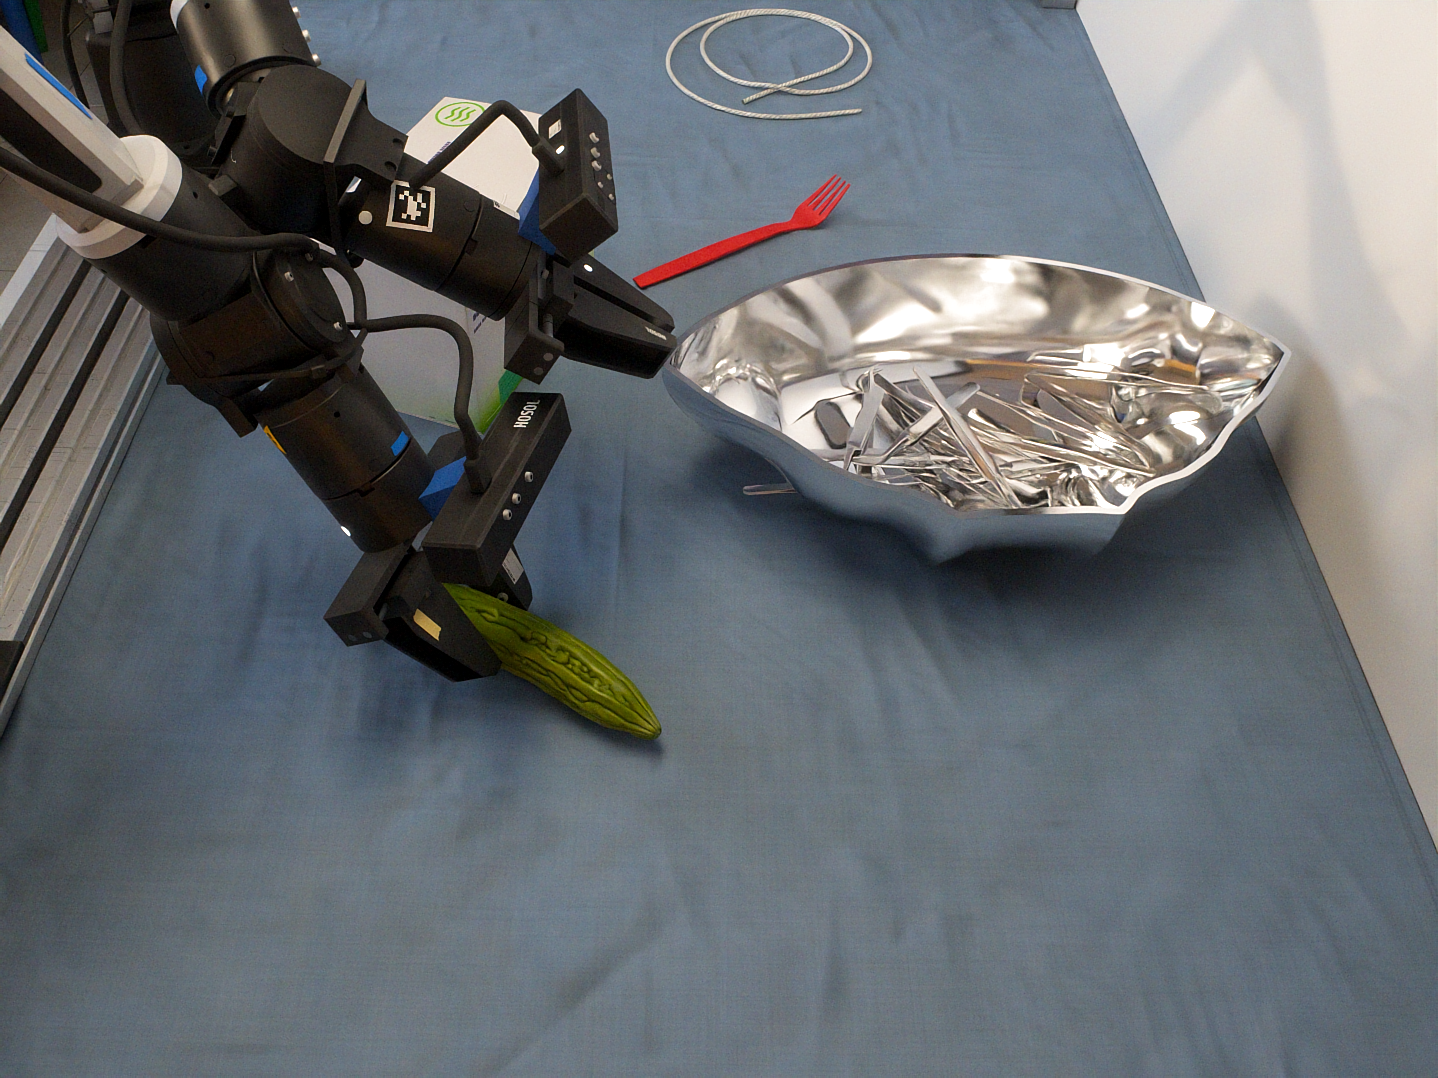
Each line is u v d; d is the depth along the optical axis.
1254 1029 0.588
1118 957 0.610
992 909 0.625
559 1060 0.565
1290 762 0.691
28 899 0.603
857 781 0.671
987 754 0.686
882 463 0.779
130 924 0.598
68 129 0.466
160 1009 0.571
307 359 0.591
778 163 1.081
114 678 0.693
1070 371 0.878
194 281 0.529
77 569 0.744
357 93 0.601
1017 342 0.878
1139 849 0.651
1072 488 0.802
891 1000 0.591
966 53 1.236
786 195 1.048
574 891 0.622
